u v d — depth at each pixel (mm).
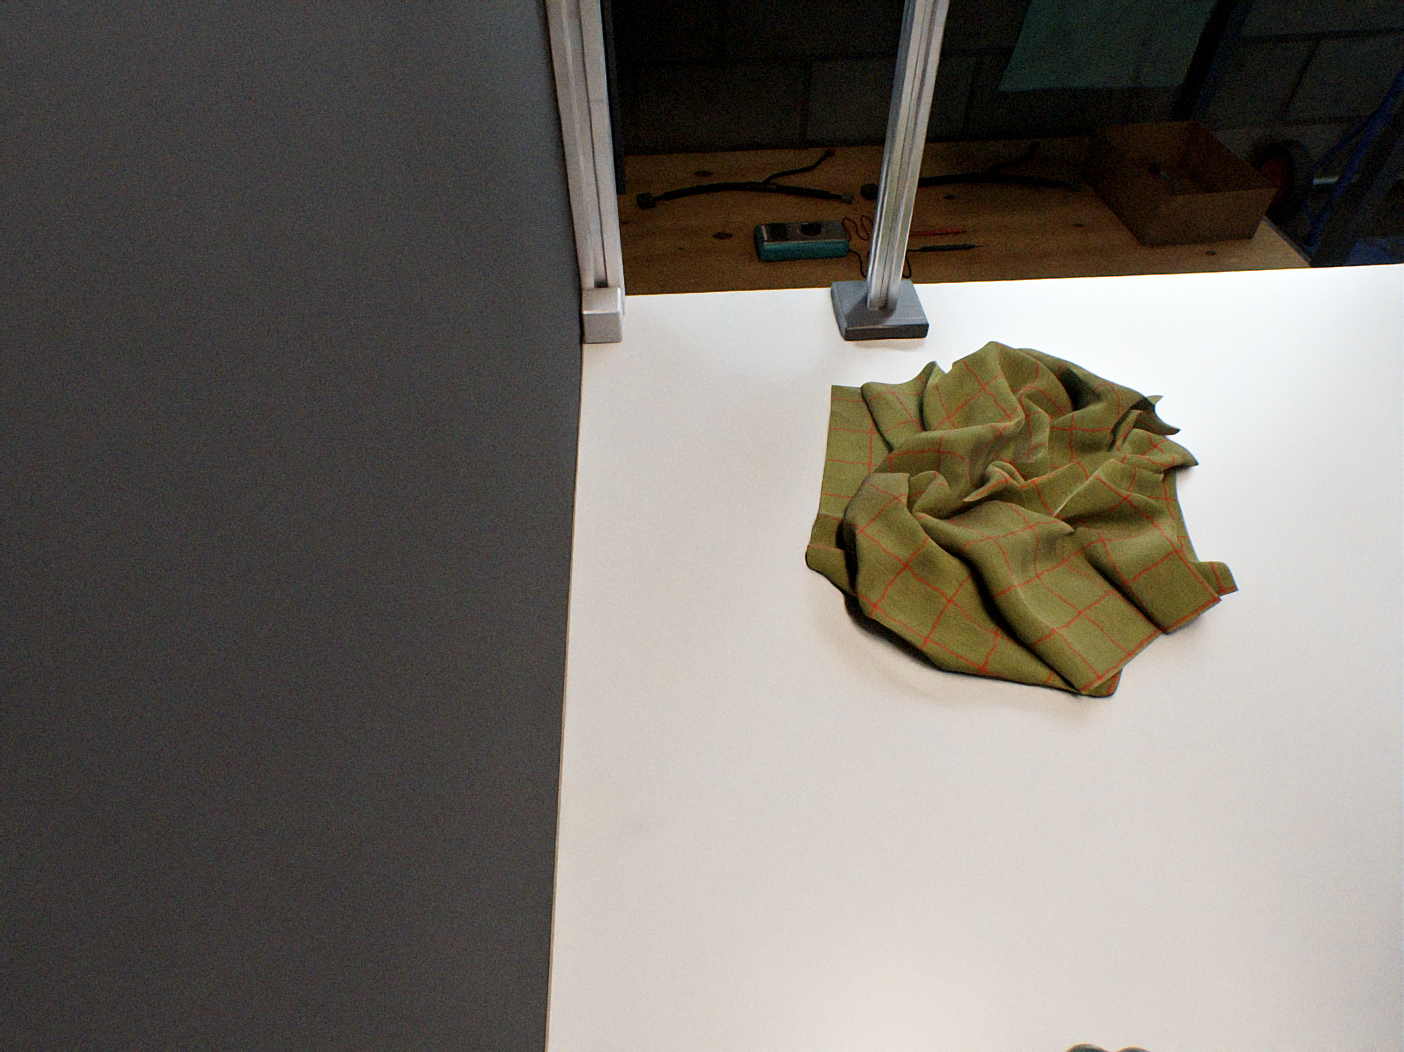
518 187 367
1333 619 455
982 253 1790
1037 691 426
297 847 130
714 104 2037
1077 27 1289
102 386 90
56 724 81
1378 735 410
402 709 182
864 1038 326
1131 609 455
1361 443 545
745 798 390
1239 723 414
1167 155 2010
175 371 104
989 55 2012
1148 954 346
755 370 597
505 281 326
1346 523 500
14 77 81
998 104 2096
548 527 407
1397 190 2368
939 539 453
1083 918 355
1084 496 481
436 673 208
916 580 449
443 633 216
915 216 1892
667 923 354
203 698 106
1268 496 515
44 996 79
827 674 434
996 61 2022
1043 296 657
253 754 118
